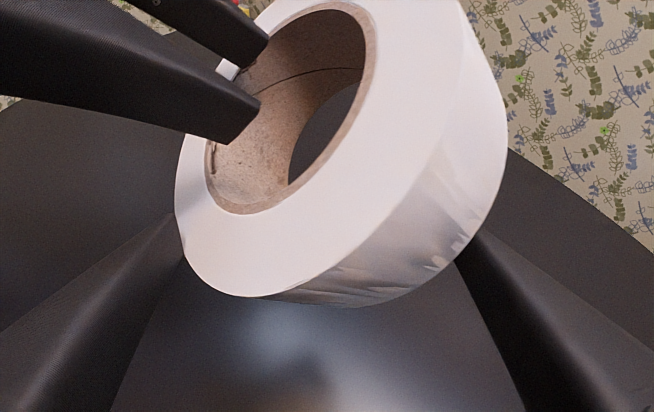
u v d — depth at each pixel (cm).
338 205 6.6
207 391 26.8
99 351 5.1
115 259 6.8
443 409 27.7
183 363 28.1
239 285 7.9
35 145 44.8
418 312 34.2
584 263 40.2
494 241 8.4
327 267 6.3
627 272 39.8
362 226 6.1
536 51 42.5
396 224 6.2
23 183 39.2
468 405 28.0
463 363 30.8
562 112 44.7
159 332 29.6
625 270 40.0
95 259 33.6
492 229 42.6
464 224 8.0
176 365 27.9
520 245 41.3
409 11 6.9
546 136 48.9
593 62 37.1
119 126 49.1
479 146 6.9
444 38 6.1
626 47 32.5
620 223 45.7
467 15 46.8
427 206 6.4
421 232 6.9
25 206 36.7
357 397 28.1
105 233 36.0
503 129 8.4
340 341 31.5
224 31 9.5
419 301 35.0
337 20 9.7
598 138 42.3
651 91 32.8
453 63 5.8
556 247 41.6
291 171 45.6
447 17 6.2
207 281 8.8
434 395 28.6
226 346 29.8
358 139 6.8
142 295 7.1
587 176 46.8
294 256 7.0
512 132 53.2
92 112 51.3
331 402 27.6
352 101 58.6
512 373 6.4
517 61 45.6
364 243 6.1
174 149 46.5
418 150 5.8
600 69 36.9
